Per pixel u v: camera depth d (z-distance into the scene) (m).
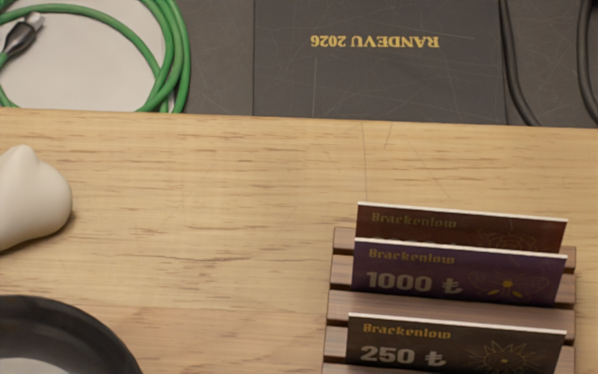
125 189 0.803
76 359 0.750
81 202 0.799
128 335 0.766
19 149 0.778
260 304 0.775
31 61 1.123
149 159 0.811
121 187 0.803
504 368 0.730
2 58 1.112
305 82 1.093
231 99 1.114
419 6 1.123
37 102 1.107
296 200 0.801
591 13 1.152
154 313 0.772
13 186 0.770
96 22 1.139
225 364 0.760
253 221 0.795
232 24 1.143
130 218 0.795
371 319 0.705
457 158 0.814
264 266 0.784
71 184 0.804
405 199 0.802
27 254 0.785
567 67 1.130
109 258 0.785
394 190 0.805
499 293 0.746
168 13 1.135
